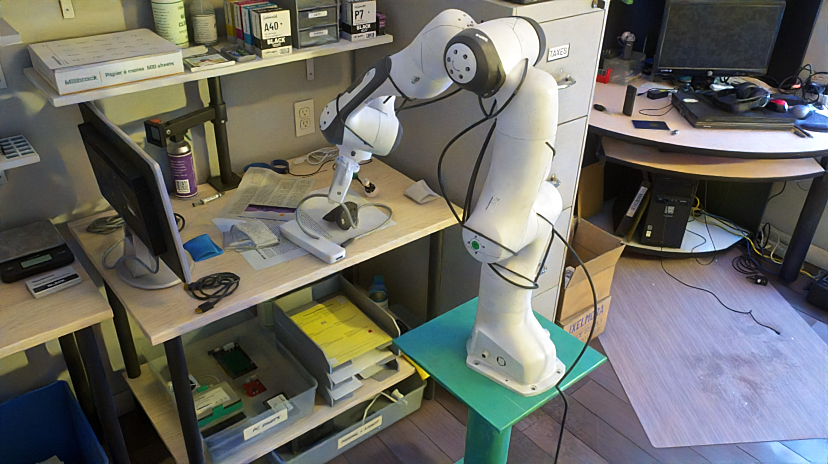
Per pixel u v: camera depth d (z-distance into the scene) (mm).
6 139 1659
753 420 2292
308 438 2146
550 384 1414
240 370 2132
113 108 1809
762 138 2455
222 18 1894
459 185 1993
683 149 2382
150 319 1500
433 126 2002
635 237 3099
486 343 1437
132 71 1554
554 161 2001
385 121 1486
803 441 2222
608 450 2167
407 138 2122
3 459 1918
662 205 2921
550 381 1421
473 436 1616
